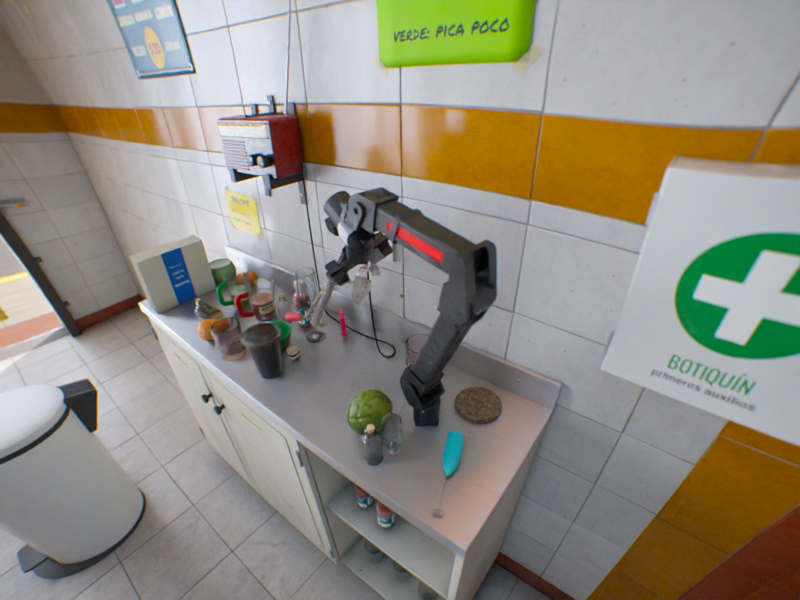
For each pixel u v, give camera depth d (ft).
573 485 3.154
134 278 9.655
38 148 7.453
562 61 1.810
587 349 2.504
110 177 7.183
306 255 4.016
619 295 2.202
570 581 3.834
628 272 2.107
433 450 2.593
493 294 2.029
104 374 7.698
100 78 5.317
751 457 2.114
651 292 1.707
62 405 3.953
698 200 1.424
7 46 6.860
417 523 2.210
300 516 4.150
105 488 4.452
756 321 1.482
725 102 1.518
